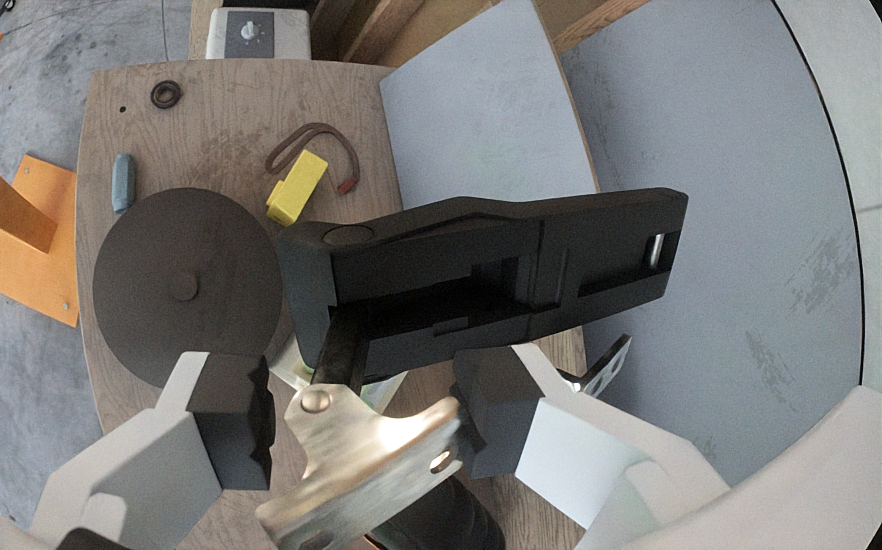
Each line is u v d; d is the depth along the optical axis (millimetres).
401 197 454
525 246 99
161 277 276
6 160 719
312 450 51
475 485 457
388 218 95
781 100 231
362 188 435
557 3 538
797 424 240
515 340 113
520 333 113
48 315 796
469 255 94
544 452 56
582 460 51
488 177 371
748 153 277
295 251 87
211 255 301
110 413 272
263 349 320
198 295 290
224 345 298
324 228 91
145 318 266
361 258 85
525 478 61
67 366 820
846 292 199
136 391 290
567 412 52
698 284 347
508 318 108
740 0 229
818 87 190
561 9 535
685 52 308
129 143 309
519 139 342
